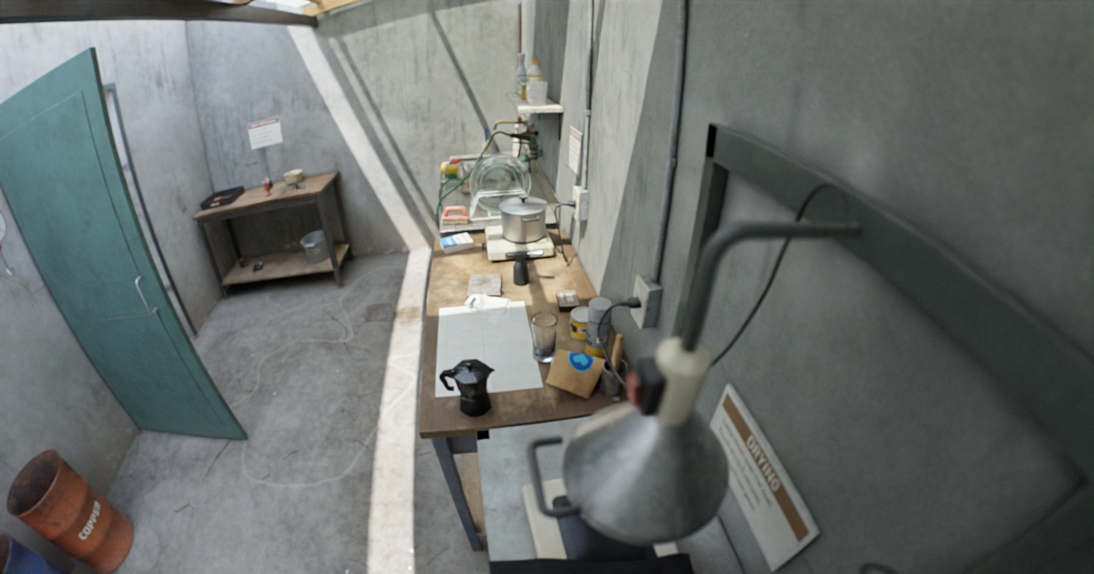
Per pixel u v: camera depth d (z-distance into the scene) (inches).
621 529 15.31
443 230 77.35
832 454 16.42
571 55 58.04
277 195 105.64
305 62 98.81
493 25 106.43
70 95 26.19
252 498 59.68
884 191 12.56
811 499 17.63
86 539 31.76
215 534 50.81
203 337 99.10
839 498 15.46
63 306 43.25
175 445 65.09
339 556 54.00
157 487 54.67
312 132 112.60
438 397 42.59
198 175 101.12
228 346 96.73
